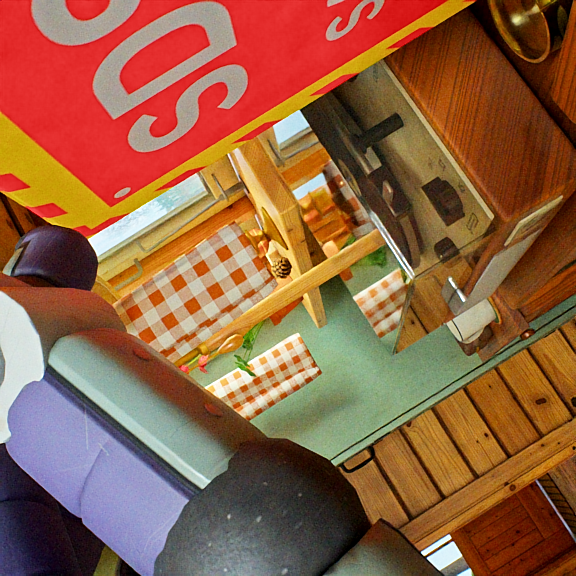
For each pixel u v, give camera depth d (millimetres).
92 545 141
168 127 328
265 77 338
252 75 328
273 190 1086
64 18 222
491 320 1607
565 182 534
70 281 132
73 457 79
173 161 365
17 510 91
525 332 1755
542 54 499
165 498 75
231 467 76
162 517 75
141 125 312
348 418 2086
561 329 2956
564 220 659
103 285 1254
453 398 2938
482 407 2919
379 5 337
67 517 141
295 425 2097
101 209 368
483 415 2919
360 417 2083
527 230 607
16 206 978
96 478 78
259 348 2153
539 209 557
